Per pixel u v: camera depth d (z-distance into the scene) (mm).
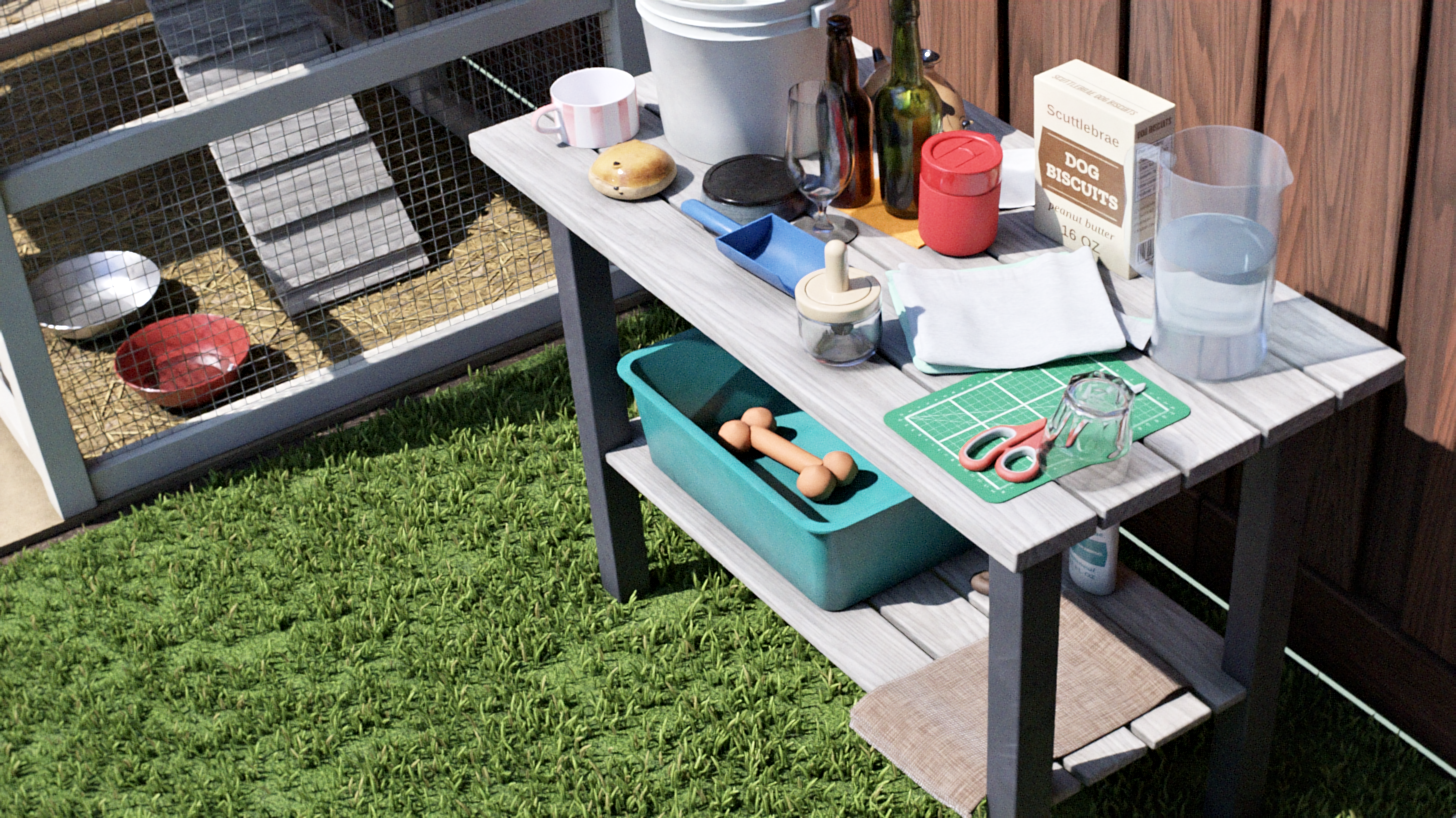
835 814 2661
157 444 3318
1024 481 2036
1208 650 2507
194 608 3084
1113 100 2231
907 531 2584
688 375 2845
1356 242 2476
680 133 2554
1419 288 2440
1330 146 2447
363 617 3044
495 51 3903
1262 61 2501
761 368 2238
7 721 2875
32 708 2921
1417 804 2631
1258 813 2613
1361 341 2193
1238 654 2437
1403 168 2361
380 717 2862
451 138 4159
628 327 3606
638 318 3601
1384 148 2372
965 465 2053
